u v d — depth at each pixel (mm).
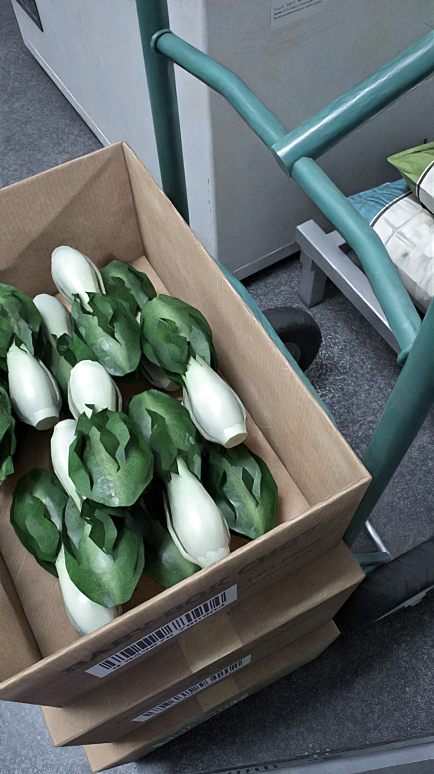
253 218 1195
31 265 653
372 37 996
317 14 903
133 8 989
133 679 518
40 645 523
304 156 409
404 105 1175
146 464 459
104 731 568
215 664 545
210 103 927
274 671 737
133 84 1161
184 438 521
